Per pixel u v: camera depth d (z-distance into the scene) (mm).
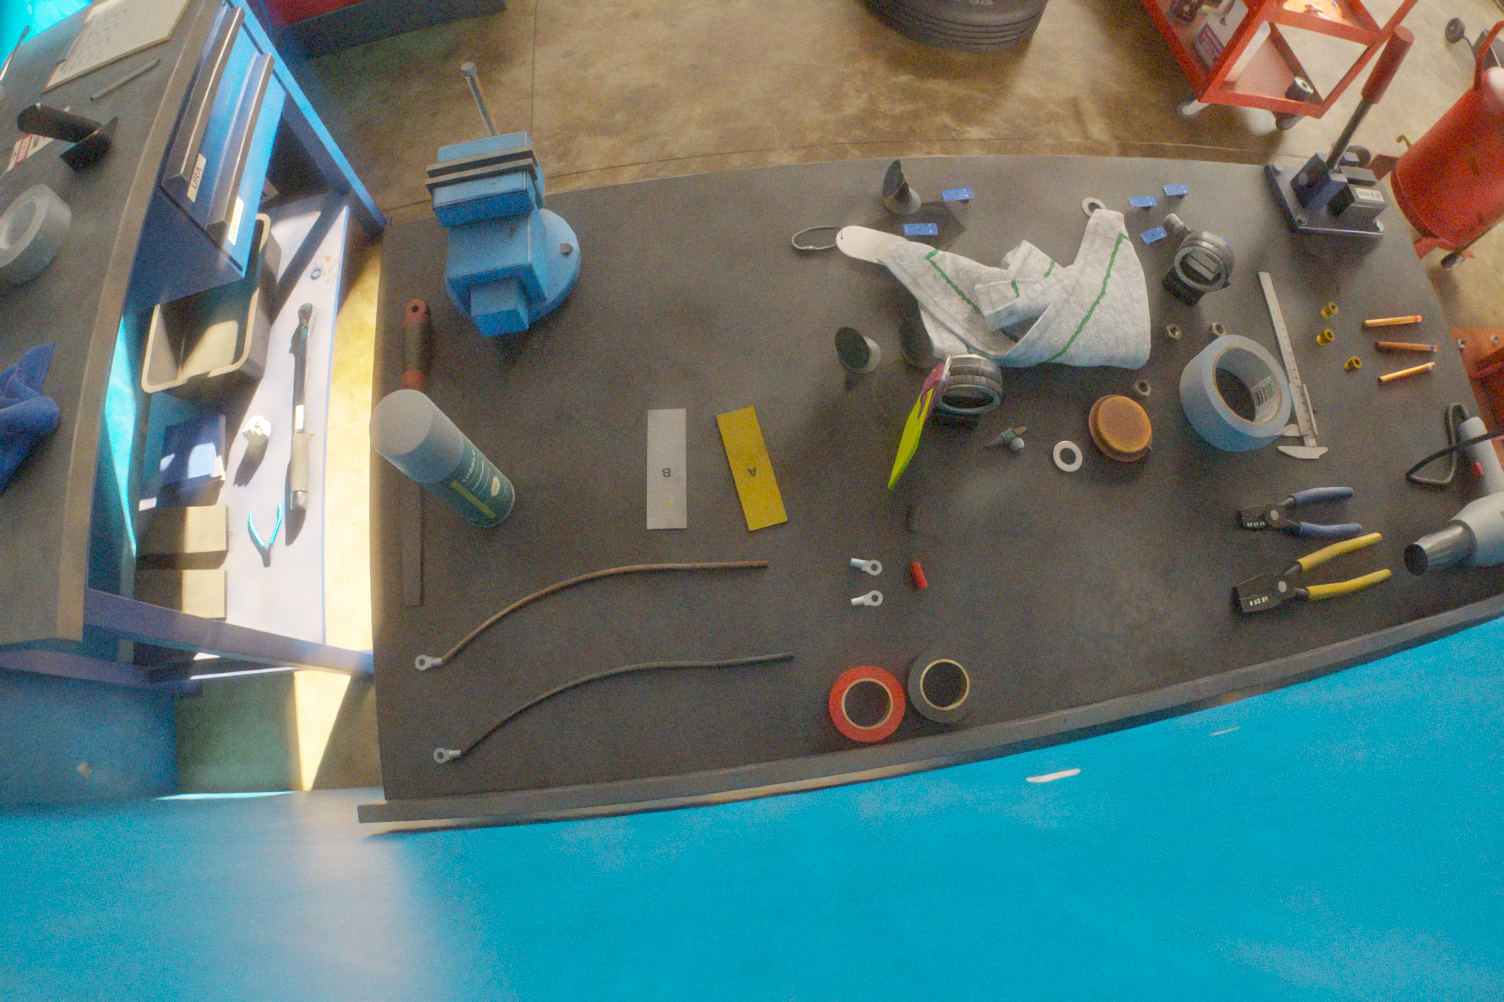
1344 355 715
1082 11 1961
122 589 1284
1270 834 187
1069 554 651
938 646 629
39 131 616
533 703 605
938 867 249
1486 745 190
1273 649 635
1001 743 563
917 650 628
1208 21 1689
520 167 597
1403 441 693
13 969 135
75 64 782
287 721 1411
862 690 620
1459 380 719
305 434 1352
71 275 684
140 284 990
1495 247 1852
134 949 181
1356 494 675
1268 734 366
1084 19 1951
